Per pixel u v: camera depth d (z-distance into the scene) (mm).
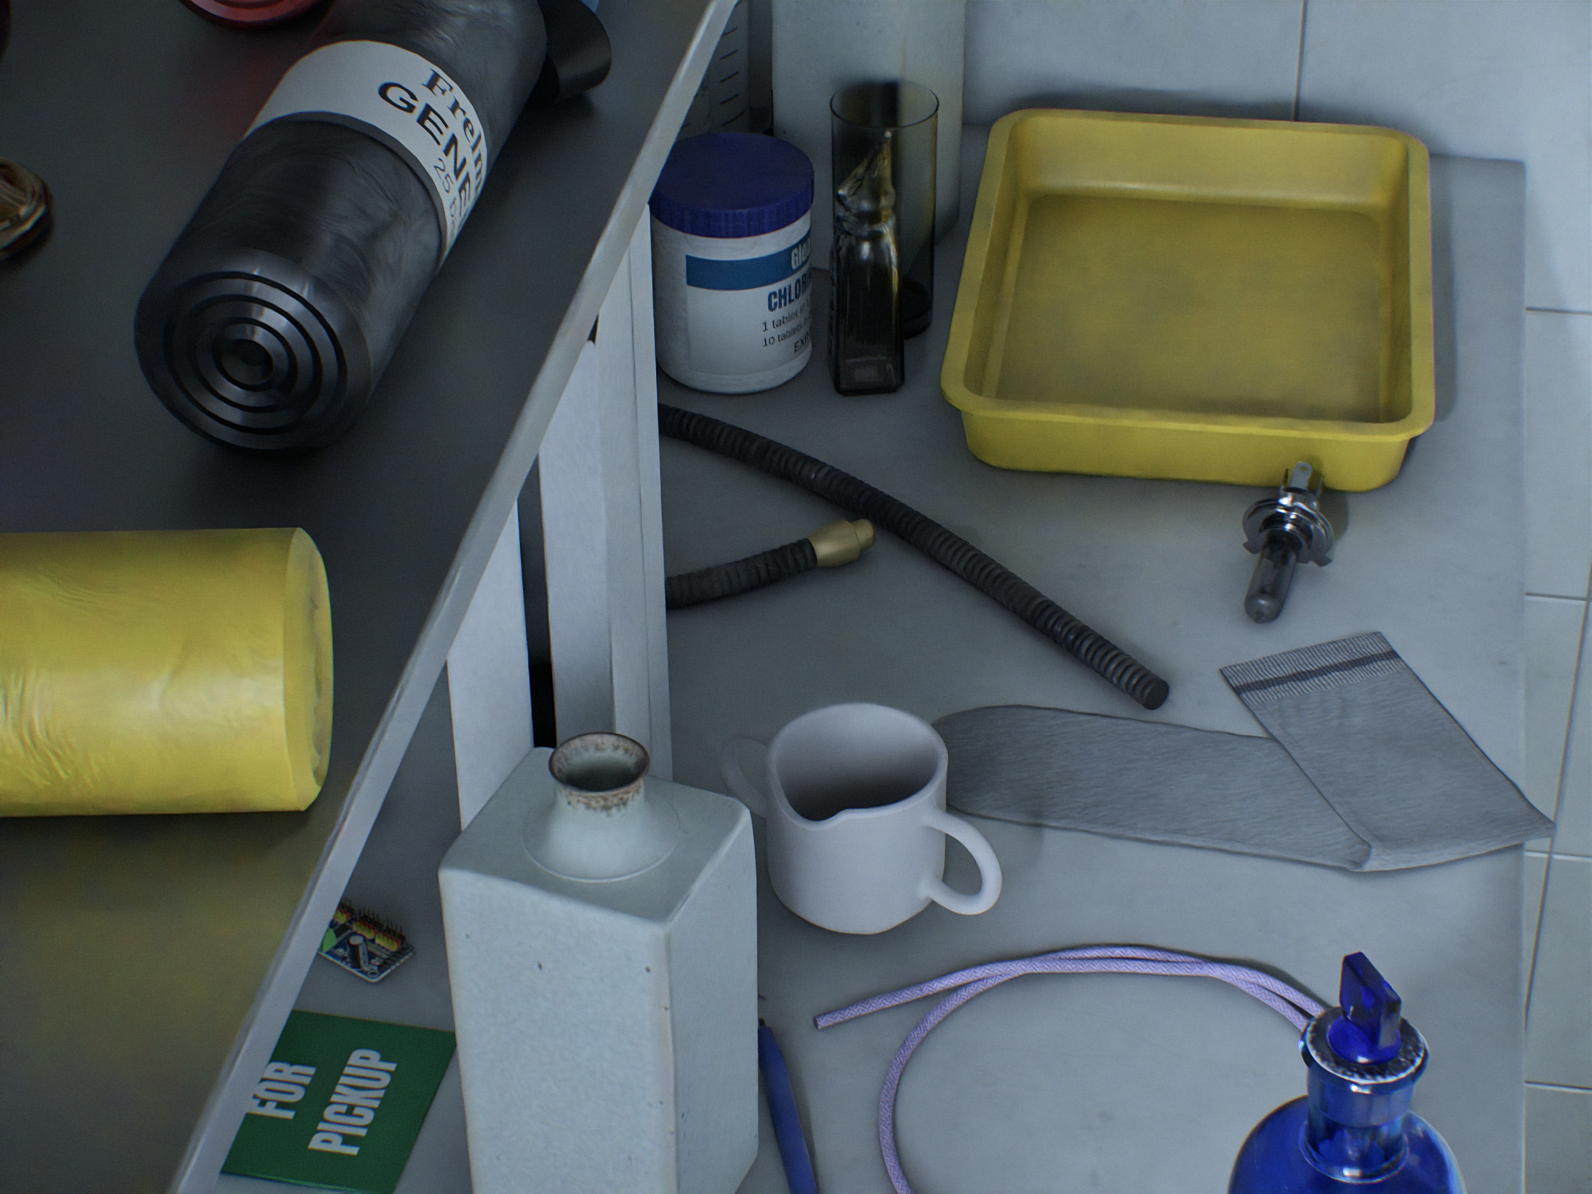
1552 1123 2317
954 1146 1271
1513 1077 1298
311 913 824
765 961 1357
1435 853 1400
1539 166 1915
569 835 1140
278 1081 1300
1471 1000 1334
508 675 1305
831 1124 1281
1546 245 1942
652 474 1335
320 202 969
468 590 948
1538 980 2249
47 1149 751
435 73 1045
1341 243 1823
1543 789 2160
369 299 960
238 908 818
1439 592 1563
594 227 1093
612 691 1287
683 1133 1175
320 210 966
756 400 1706
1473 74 1891
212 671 803
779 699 1500
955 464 1655
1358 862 1399
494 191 1114
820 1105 1289
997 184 1796
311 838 840
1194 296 1779
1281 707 1488
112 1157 749
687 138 1706
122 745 807
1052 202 1864
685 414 1667
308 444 973
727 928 1169
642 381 1295
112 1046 778
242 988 794
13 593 809
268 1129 1279
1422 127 1914
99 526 954
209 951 805
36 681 802
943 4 1751
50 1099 764
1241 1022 1325
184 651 803
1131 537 1602
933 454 1663
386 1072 1304
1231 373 1715
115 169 1129
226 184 984
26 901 821
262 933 810
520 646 1300
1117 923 1374
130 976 798
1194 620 1546
